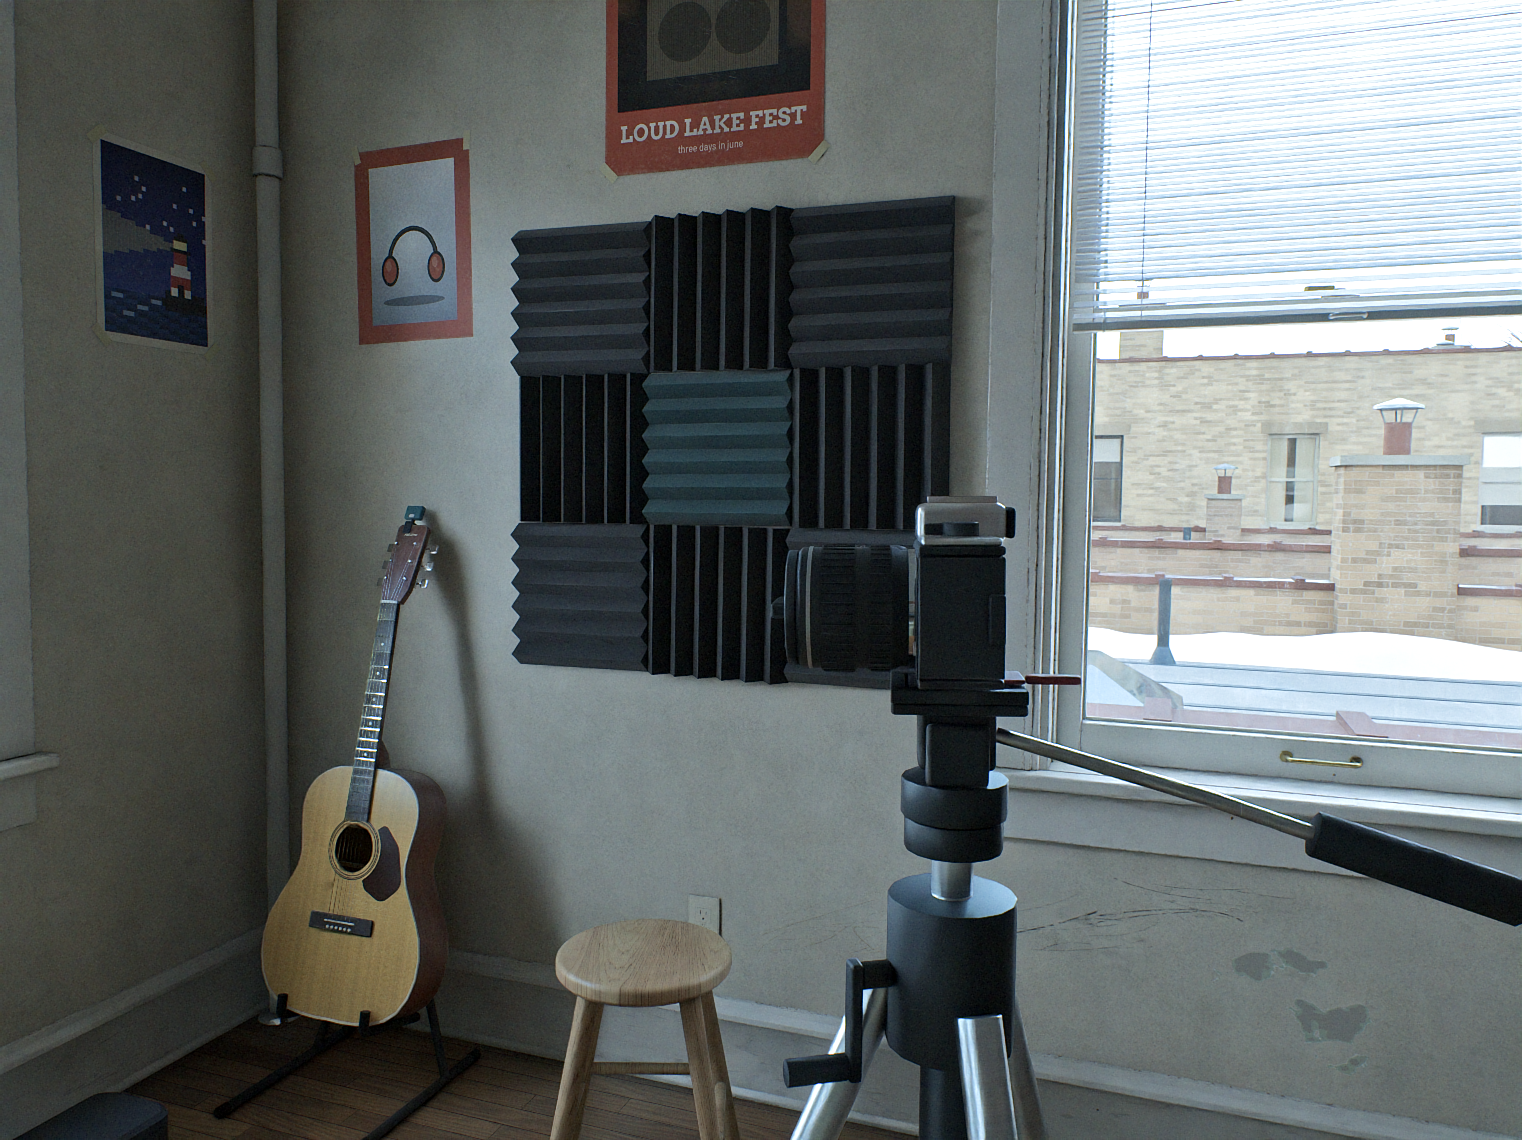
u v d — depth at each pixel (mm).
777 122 2094
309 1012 2175
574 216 2253
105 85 2129
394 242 2405
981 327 1986
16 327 1959
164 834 2311
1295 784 1905
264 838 2572
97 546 2144
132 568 2219
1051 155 1910
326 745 2545
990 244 1973
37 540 2029
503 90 2294
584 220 2246
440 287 2371
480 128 2318
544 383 2248
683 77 2154
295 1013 2202
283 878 2508
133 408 2209
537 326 2278
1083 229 2047
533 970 2374
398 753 2476
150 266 2234
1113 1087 1961
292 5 2466
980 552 509
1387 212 1779
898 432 2019
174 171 2279
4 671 1958
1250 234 1849
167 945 2327
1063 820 1965
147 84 2216
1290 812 1809
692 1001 1742
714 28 2127
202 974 2394
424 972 2139
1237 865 1887
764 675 2143
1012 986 569
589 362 2211
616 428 2211
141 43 2200
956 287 1997
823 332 2054
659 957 1818
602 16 2208
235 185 2432
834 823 2132
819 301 2045
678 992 1707
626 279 2180
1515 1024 1758
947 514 542
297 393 2519
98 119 2117
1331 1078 1855
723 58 2124
